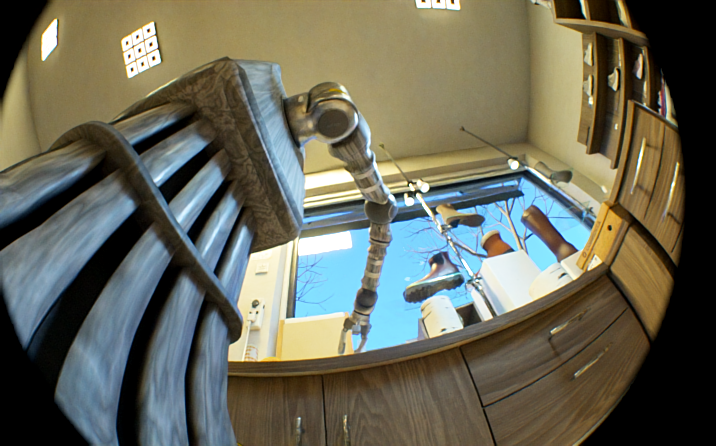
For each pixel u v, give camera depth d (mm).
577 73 1486
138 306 90
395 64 2162
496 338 473
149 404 63
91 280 81
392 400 412
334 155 534
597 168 1528
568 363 332
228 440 95
